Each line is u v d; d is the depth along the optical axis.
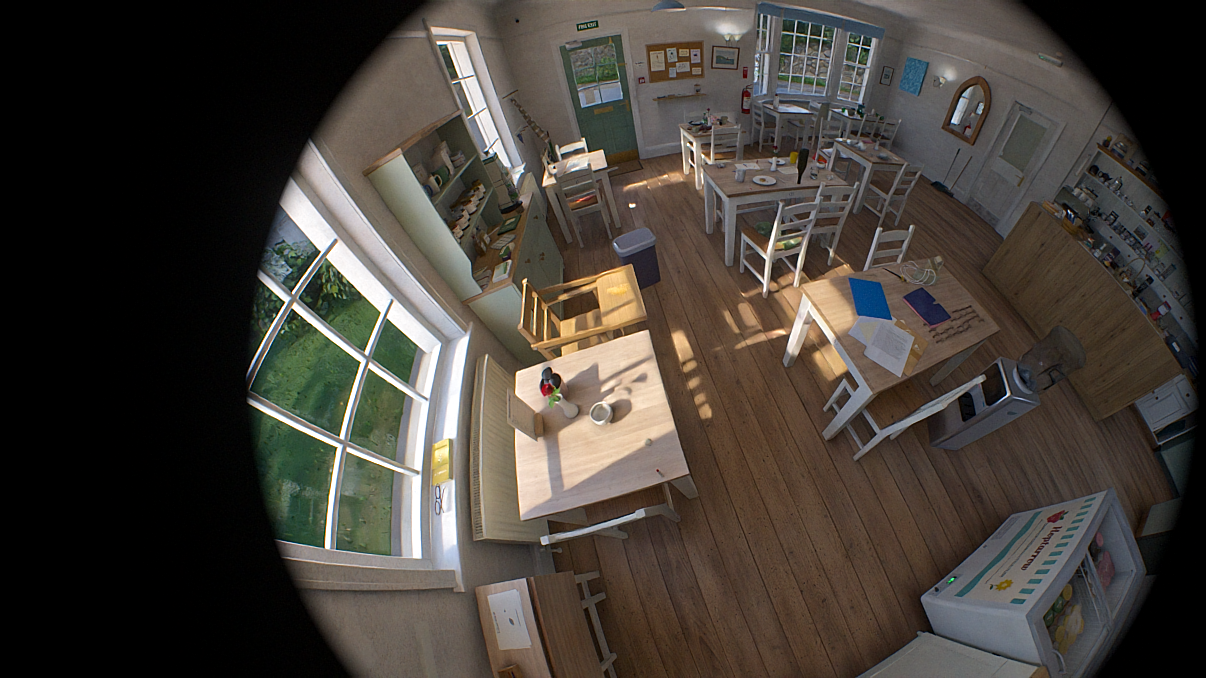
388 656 0.334
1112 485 1.474
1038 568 0.785
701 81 3.440
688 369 2.122
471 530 0.938
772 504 1.657
